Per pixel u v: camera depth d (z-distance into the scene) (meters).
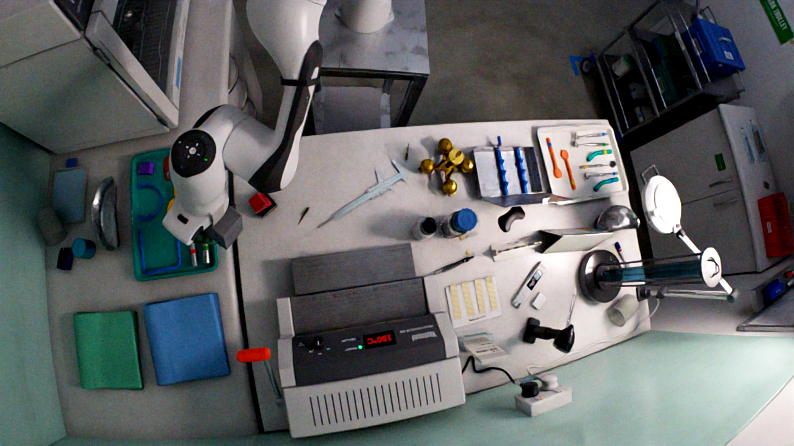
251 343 0.823
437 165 0.953
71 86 0.554
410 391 0.725
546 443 0.546
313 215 0.910
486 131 1.042
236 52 1.157
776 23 1.151
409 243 0.890
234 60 1.041
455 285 0.928
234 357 0.808
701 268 0.606
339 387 0.702
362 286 0.862
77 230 0.782
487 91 2.105
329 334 0.761
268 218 0.888
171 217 0.549
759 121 1.409
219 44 0.953
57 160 0.800
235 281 0.856
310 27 0.460
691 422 0.438
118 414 0.715
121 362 0.732
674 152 1.712
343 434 0.750
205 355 0.775
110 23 0.507
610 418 0.562
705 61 1.340
